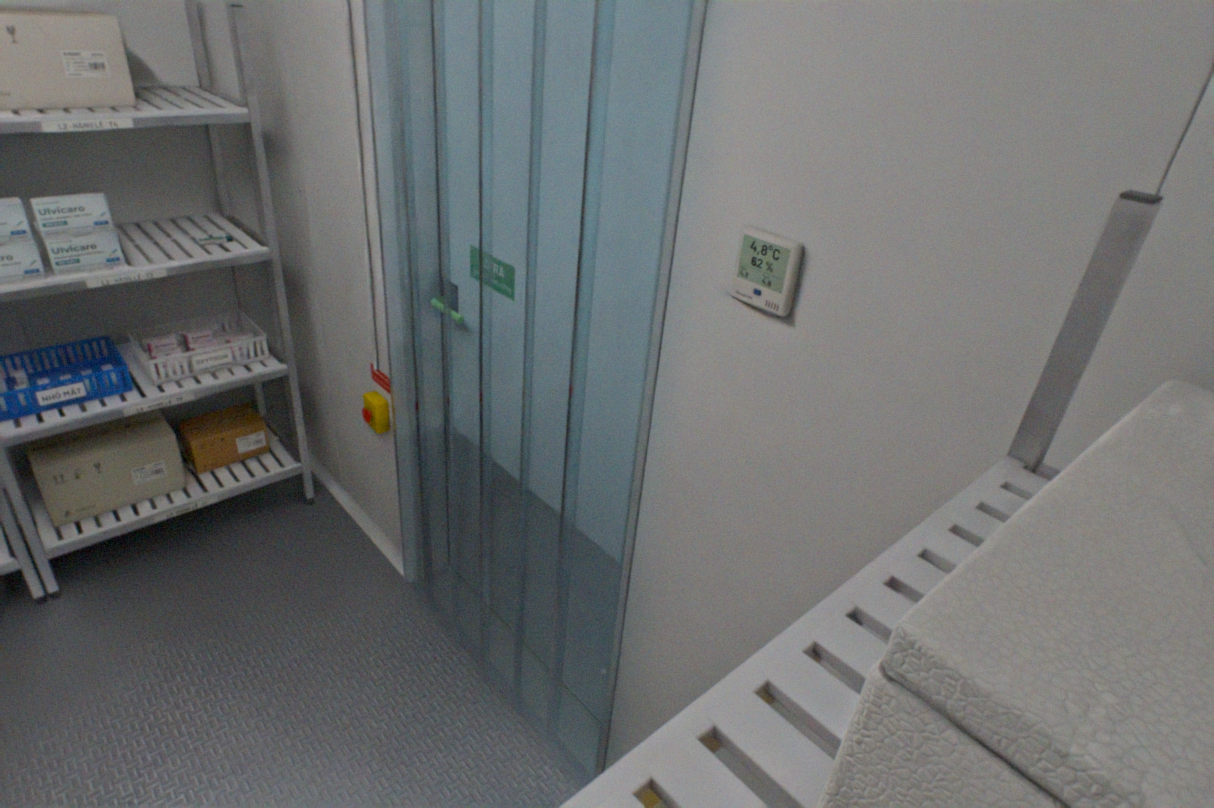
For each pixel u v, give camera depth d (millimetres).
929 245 878
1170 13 657
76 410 2177
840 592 545
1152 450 326
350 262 2205
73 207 1985
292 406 2609
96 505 2384
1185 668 216
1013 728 203
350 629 2311
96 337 2399
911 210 882
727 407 1201
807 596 1184
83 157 2305
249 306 2850
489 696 2134
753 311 1106
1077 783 193
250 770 1887
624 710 1722
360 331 2297
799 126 963
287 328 2463
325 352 2597
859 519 1065
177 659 2166
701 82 1061
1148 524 277
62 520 2336
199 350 2376
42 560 2254
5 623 2233
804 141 964
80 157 2300
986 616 230
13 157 2192
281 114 2290
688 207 1145
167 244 2270
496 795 1877
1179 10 652
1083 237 756
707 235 1132
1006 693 205
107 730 1954
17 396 2095
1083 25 707
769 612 1261
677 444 1319
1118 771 186
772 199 1025
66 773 1845
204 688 2087
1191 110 665
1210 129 659
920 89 836
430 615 2386
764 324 1097
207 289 2720
